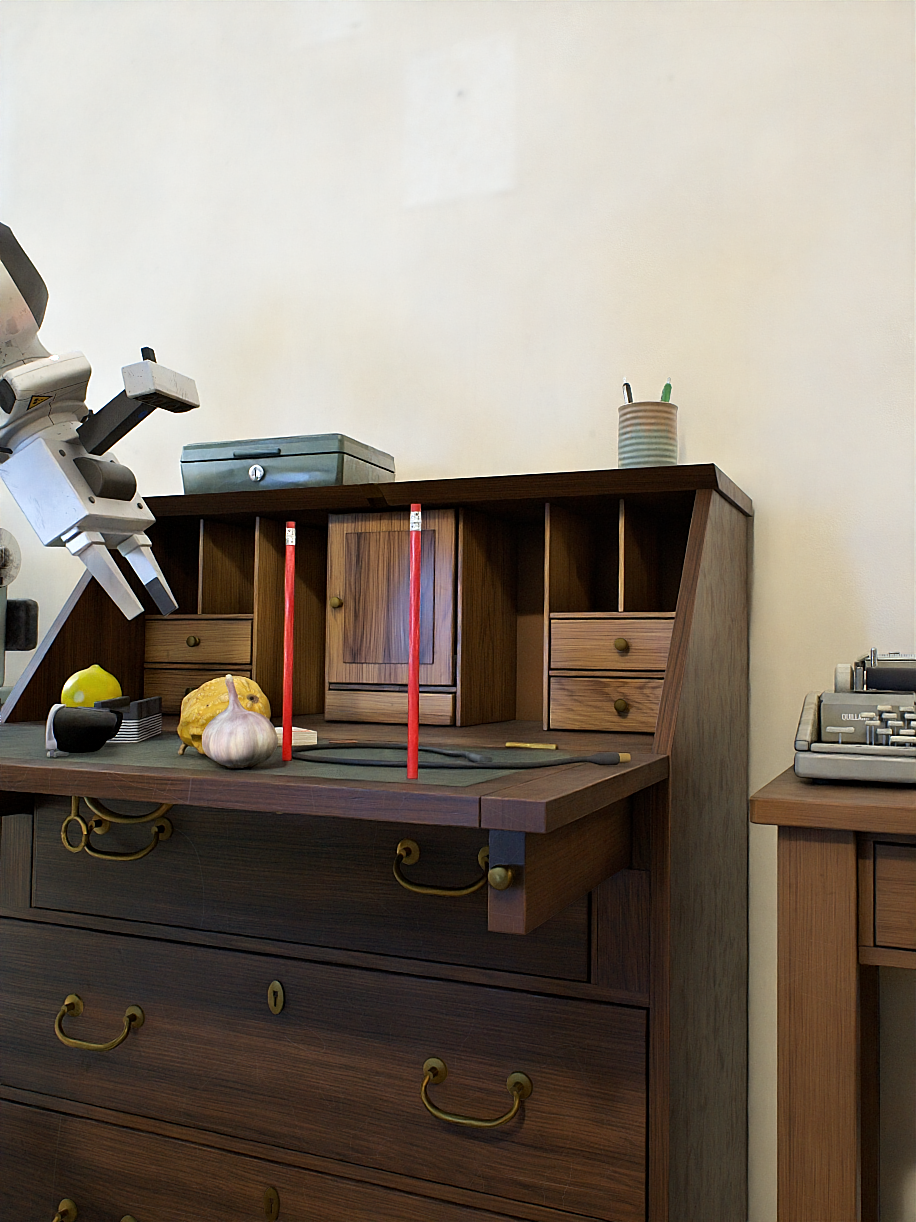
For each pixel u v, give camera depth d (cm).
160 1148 113.6
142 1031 115.2
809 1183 84.6
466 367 154.3
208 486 143.6
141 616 147.3
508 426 151.3
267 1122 108.6
